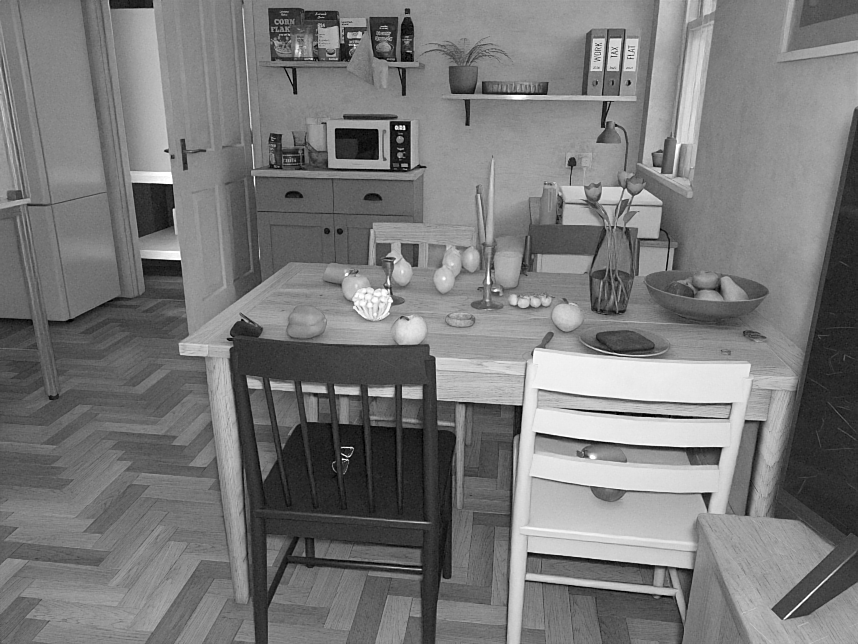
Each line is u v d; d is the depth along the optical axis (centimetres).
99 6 394.1
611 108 373.9
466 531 209.6
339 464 135.0
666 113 357.4
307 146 376.1
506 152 388.3
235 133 383.3
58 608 176.5
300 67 380.2
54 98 368.9
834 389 67.7
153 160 452.5
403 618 174.4
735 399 117.6
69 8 377.6
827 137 151.0
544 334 160.3
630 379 117.4
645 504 145.0
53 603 178.2
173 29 312.3
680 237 276.8
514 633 142.7
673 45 346.9
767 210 184.3
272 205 371.1
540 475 131.2
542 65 371.4
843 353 66.3
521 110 380.1
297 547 201.3
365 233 370.3
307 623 172.4
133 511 217.8
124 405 291.8
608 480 127.6
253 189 411.3
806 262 158.6
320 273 213.1
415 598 181.4
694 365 115.4
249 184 405.1
